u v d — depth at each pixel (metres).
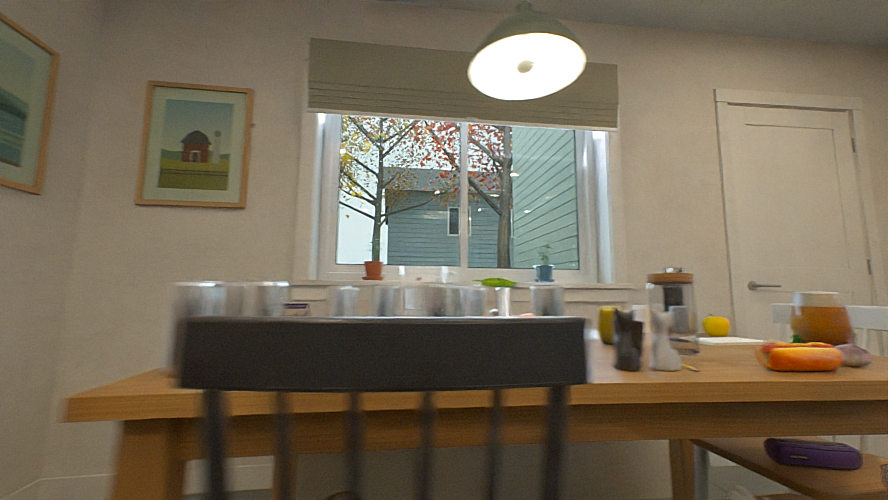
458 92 2.031
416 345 0.361
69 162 1.736
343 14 2.073
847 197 2.331
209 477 0.375
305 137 1.949
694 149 2.243
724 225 2.206
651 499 1.609
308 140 1.949
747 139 2.304
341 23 2.065
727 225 2.189
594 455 1.584
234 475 1.725
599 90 2.139
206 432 0.373
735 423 0.687
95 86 1.868
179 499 0.587
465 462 1.516
